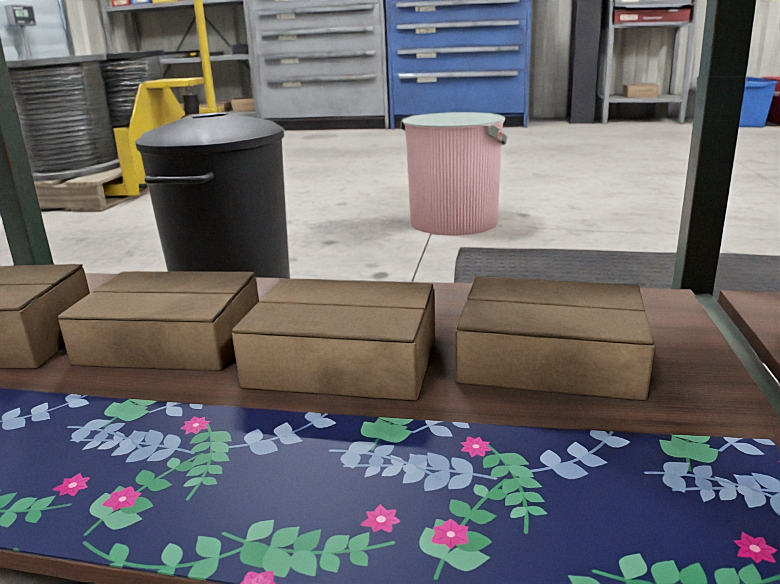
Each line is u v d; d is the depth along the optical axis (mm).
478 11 3749
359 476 530
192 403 653
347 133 4044
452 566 434
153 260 1788
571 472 523
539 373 640
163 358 718
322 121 4209
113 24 4686
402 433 586
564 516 475
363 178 2714
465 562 437
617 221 1963
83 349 728
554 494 499
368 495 508
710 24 798
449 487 513
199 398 662
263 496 511
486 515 480
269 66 4098
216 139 1180
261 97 4189
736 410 598
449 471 532
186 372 716
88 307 735
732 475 507
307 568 438
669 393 633
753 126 3722
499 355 644
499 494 502
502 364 647
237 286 779
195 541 465
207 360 712
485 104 3953
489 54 3833
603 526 463
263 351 653
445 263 1663
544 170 2727
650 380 658
